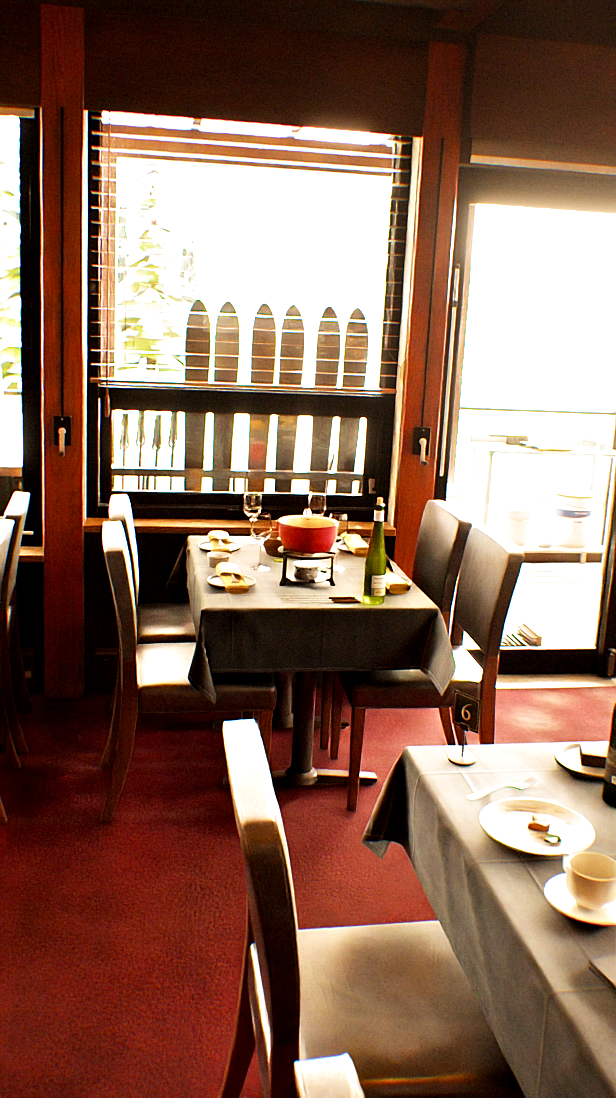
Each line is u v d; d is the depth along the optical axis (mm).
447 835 1889
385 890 3014
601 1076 1272
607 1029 1354
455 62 4017
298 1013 1548
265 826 1495
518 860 1775
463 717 2152
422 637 3319
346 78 3966
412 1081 1621
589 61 3996
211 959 2651
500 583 3368
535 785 2068
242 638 3213
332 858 3177
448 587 3893
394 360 4283
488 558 3504
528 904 1641
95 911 2834
